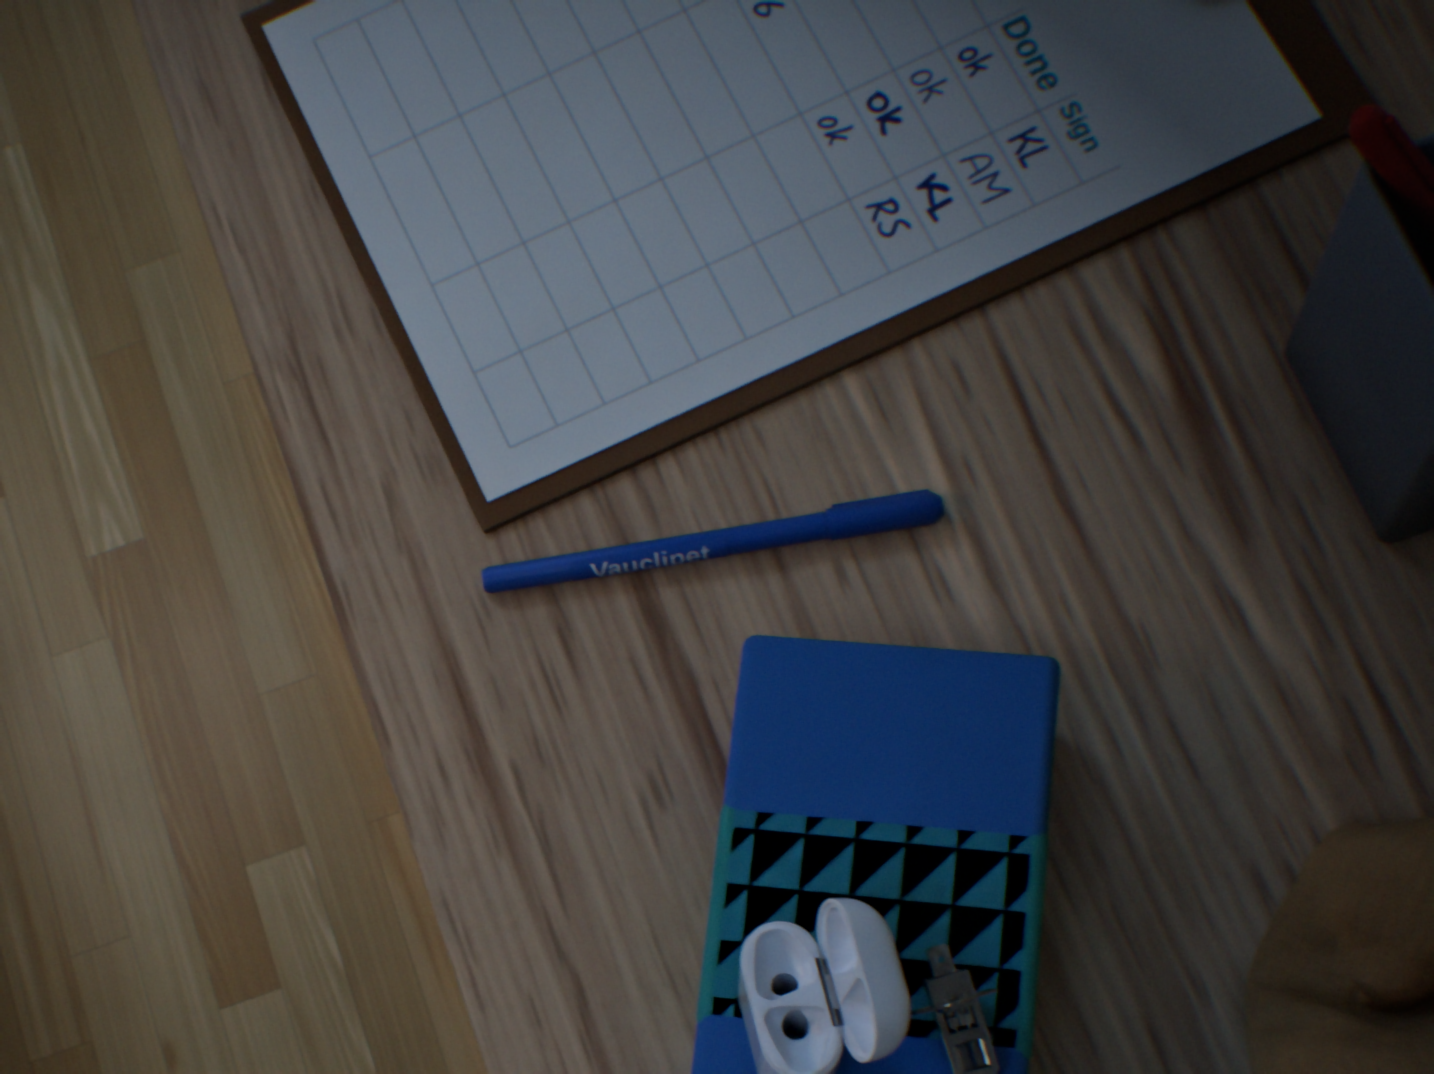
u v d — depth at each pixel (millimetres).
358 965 1675
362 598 743
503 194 775
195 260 1875
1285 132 736
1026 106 753
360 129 792
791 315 745
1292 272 725
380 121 791
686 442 741
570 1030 690
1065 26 759
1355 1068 602
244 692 1754
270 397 771
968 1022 610
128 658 1778
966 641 706
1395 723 678
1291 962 660
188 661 1769
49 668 1787
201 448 1823
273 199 793
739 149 766
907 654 655
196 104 810
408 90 793
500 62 790
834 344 740
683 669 718
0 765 1769
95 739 1762
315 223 788
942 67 762
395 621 739
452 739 724
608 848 705
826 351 740
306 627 1762
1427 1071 589
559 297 760
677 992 688
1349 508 699
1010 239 740
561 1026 691
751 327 746
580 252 764
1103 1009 667
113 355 1861
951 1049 609
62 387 1859
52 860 1738
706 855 699
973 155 751
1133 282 733
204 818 1729
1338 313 666
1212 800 680
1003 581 710
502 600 735
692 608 724
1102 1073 661
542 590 734
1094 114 748
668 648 721
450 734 725
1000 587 710
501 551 740
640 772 711
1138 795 684
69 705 1774
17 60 1960
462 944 703
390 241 777
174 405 1838
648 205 765
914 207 749
